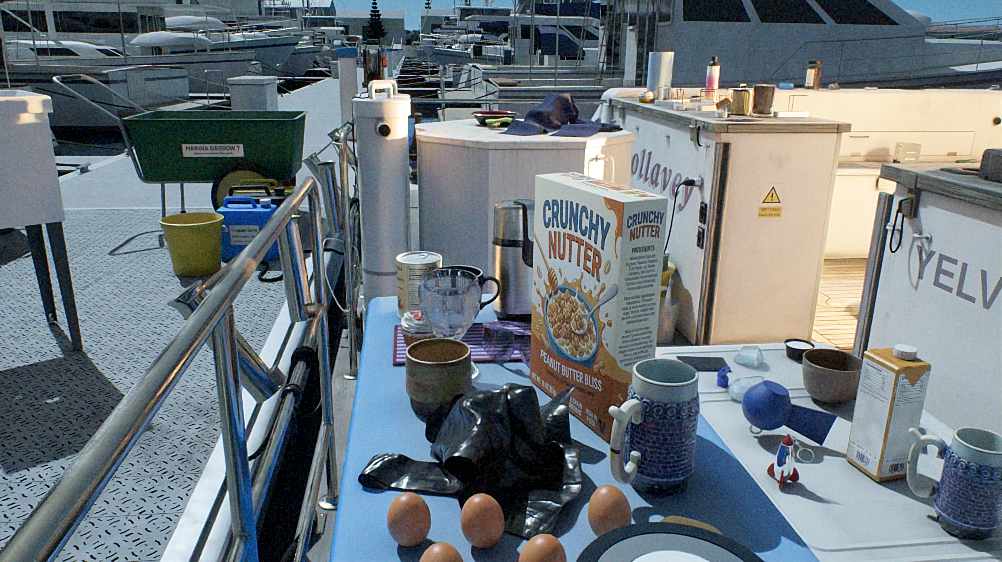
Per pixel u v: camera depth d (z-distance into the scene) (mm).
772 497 1091
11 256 3806
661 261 875
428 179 2483
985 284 1346
